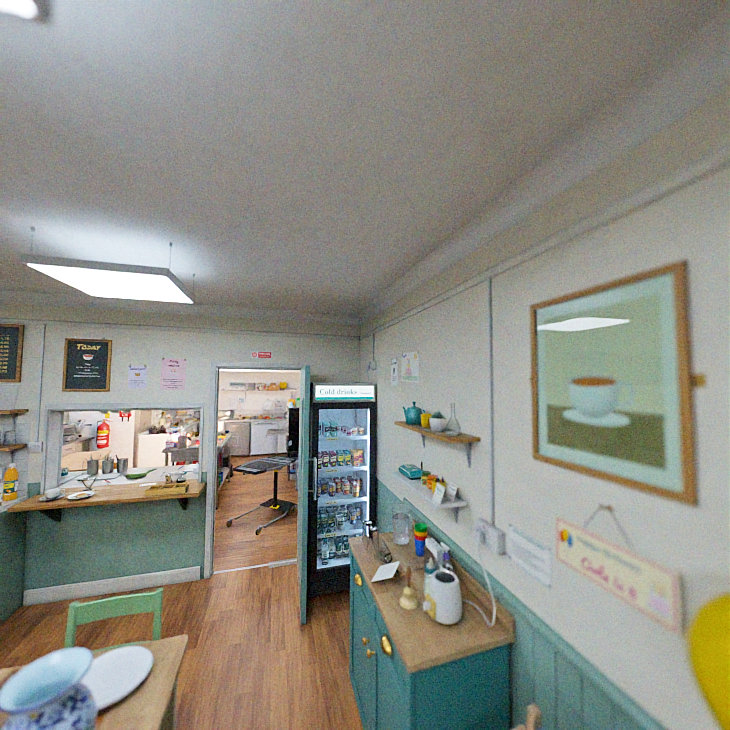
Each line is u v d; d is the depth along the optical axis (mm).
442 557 1577
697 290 702
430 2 590
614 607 854
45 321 2651
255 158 1017
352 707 1769
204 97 795
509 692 1217
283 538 3705
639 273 800
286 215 1369
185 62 706
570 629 978
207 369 3029
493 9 600
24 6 435
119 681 1136
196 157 1012
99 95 787
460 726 1120
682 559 714
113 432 5425
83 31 639
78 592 2628
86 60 699
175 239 1606
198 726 1656
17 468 2560
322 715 1724
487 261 1418
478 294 1477
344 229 1492
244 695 1830
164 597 2660
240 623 2386
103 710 1038
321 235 1555
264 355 3192
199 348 3017
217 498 4525
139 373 2856
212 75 737
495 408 1344
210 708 1751
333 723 1683
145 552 2801
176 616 2446
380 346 2838
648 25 621
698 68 678
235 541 3621
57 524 2621
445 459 1723
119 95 788
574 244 1001
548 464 1077
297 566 3022
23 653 2075
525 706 1139
